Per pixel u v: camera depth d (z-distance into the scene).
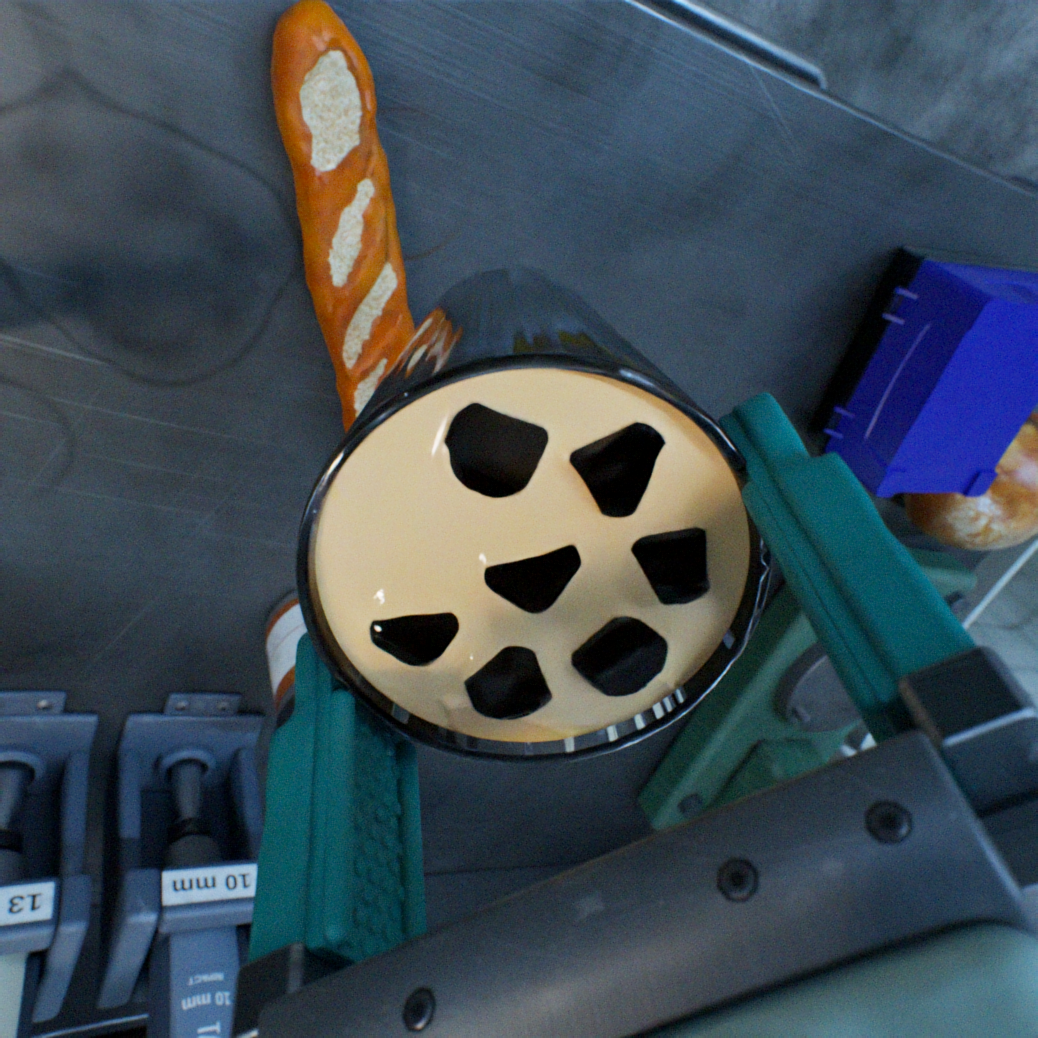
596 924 0.108
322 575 0.169
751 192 0.442
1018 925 0.094
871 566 0.131
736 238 0.455
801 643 0.636
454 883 0.724
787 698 0.652
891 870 0.096
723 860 0.105
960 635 0.119
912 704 0.115
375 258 0.369
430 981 0.115
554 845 0.761
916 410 0.483
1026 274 0.497
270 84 0.346
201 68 0.335
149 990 0.435
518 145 0.390
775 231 0.461
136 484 0.428
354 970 0.121
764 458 0.156
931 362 0.473
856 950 0.093
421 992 0.114
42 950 0.442
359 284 0.373
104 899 0.487
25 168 0.337
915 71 1.456
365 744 0.178
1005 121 1.571
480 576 0.170
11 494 0.411
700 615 0.177
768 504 0.150
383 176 0.357
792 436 0.158
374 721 0.184
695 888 0.105
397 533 0.166
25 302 0.364
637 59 0.386
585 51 0.376
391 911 0.159
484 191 0.397
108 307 0.375
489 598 0.173
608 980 0.104
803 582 0.137
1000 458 0.527
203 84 0.339
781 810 0.106
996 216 0.504
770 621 0.645
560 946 0.109
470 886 0.727
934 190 0.479
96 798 0.545
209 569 0.471
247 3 0.329
